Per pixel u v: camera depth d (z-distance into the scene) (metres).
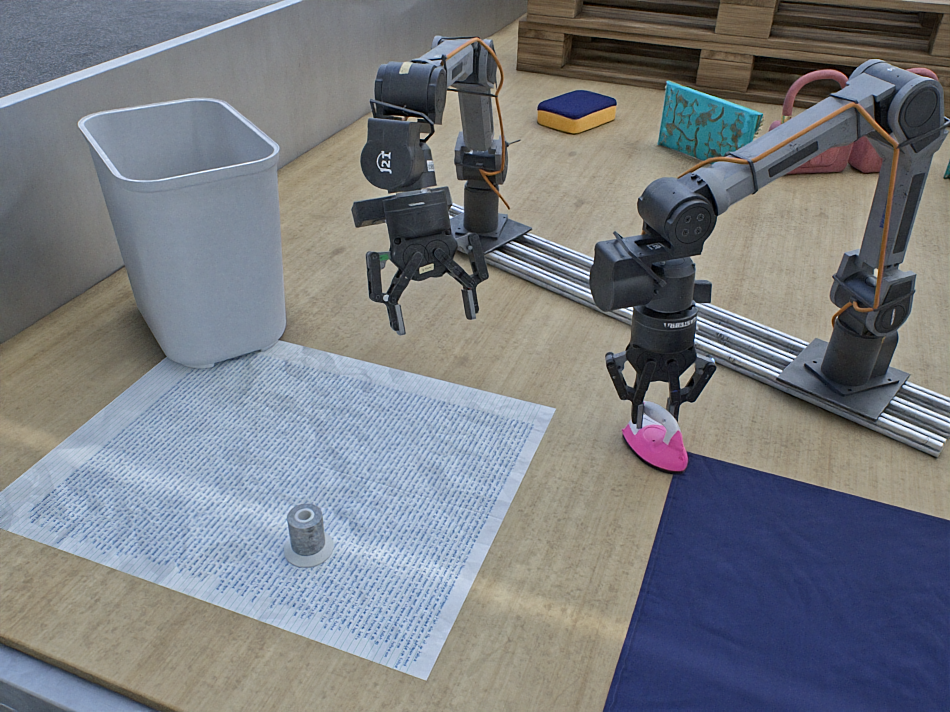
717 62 2.238
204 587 0.858
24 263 1.226
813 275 1.448
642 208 0.904
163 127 1.227
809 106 2.210
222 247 1.077
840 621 0.841
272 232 1.114
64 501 0.956
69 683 0.785
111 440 1.045
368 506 0.960
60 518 0.934
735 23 2.171
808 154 0.882
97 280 1.370
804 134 0.873
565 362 1.211
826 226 1.614
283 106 1.756
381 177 0.881
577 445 1.058
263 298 1.156
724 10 2.164
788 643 0.817
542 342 1.253
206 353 1.153
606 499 0.978
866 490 1.002
